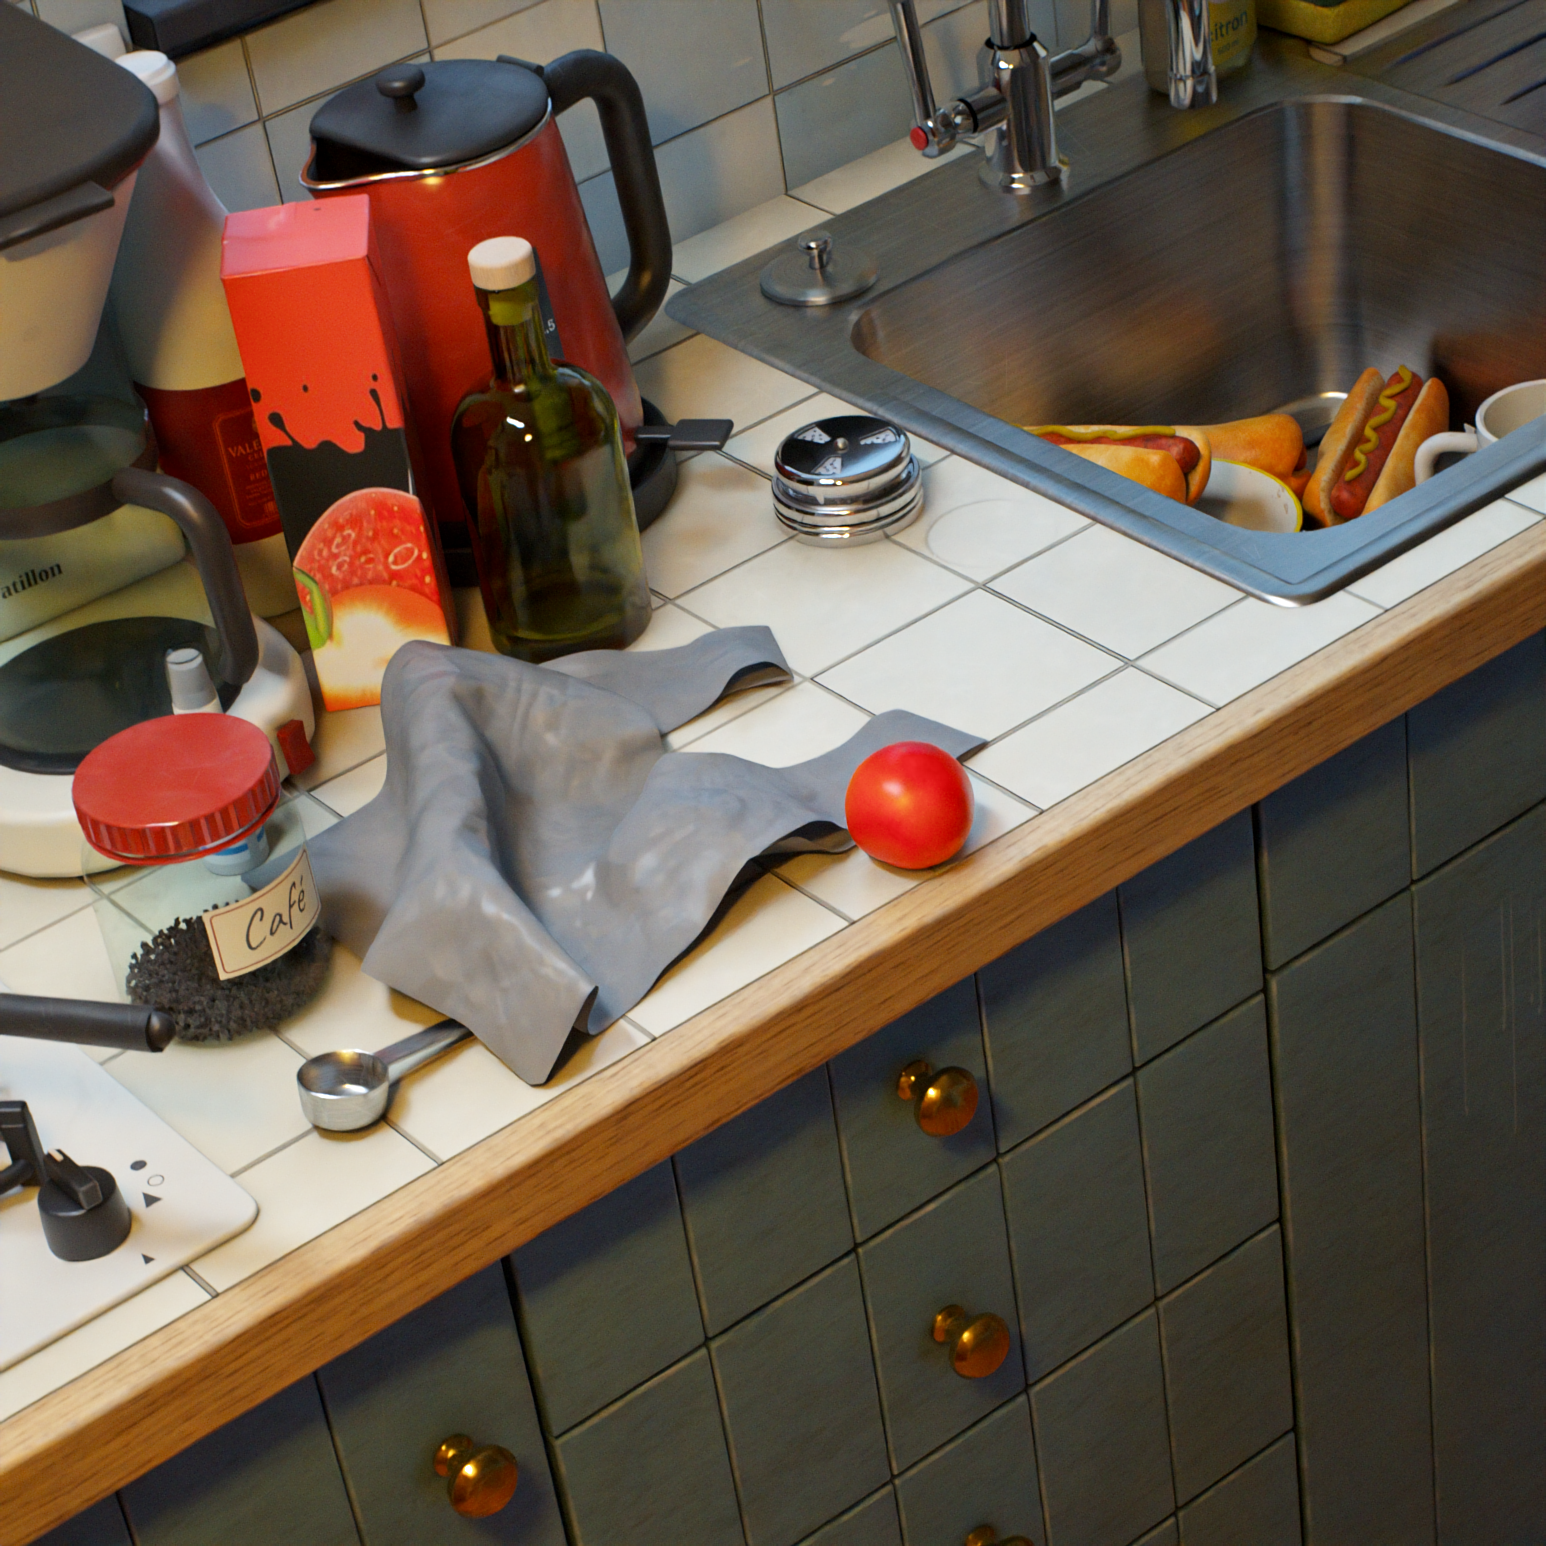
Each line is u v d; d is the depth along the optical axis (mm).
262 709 1715
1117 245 2151
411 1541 1605
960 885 1603
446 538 1859
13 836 1677
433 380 1812
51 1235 1467
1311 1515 2049
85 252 1564
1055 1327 1831
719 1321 1672
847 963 1569
